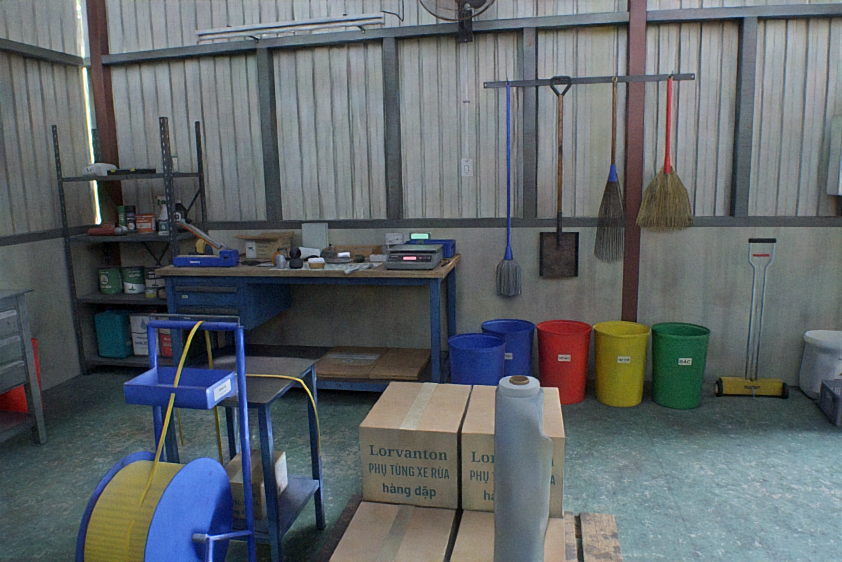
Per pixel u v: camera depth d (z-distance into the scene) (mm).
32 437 3179
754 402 3421
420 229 3963
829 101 3415
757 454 2790
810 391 3413
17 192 3810
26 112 3860
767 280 3580
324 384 3528
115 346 4204
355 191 4110
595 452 2887
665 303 3731
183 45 4183
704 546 2115
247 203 4290
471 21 3649
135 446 3065
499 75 3777
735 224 3560
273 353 4096
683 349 3280
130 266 4334
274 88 4076
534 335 3939
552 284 3854
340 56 3959
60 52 4009
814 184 3517
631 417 3284
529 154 3733
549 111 3758
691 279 3672
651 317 3764
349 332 4202
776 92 3467
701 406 3397
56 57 3975
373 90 3956
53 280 4006
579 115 3725
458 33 3678
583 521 2084
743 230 3557
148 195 4442
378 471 1779
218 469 1700
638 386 3421
